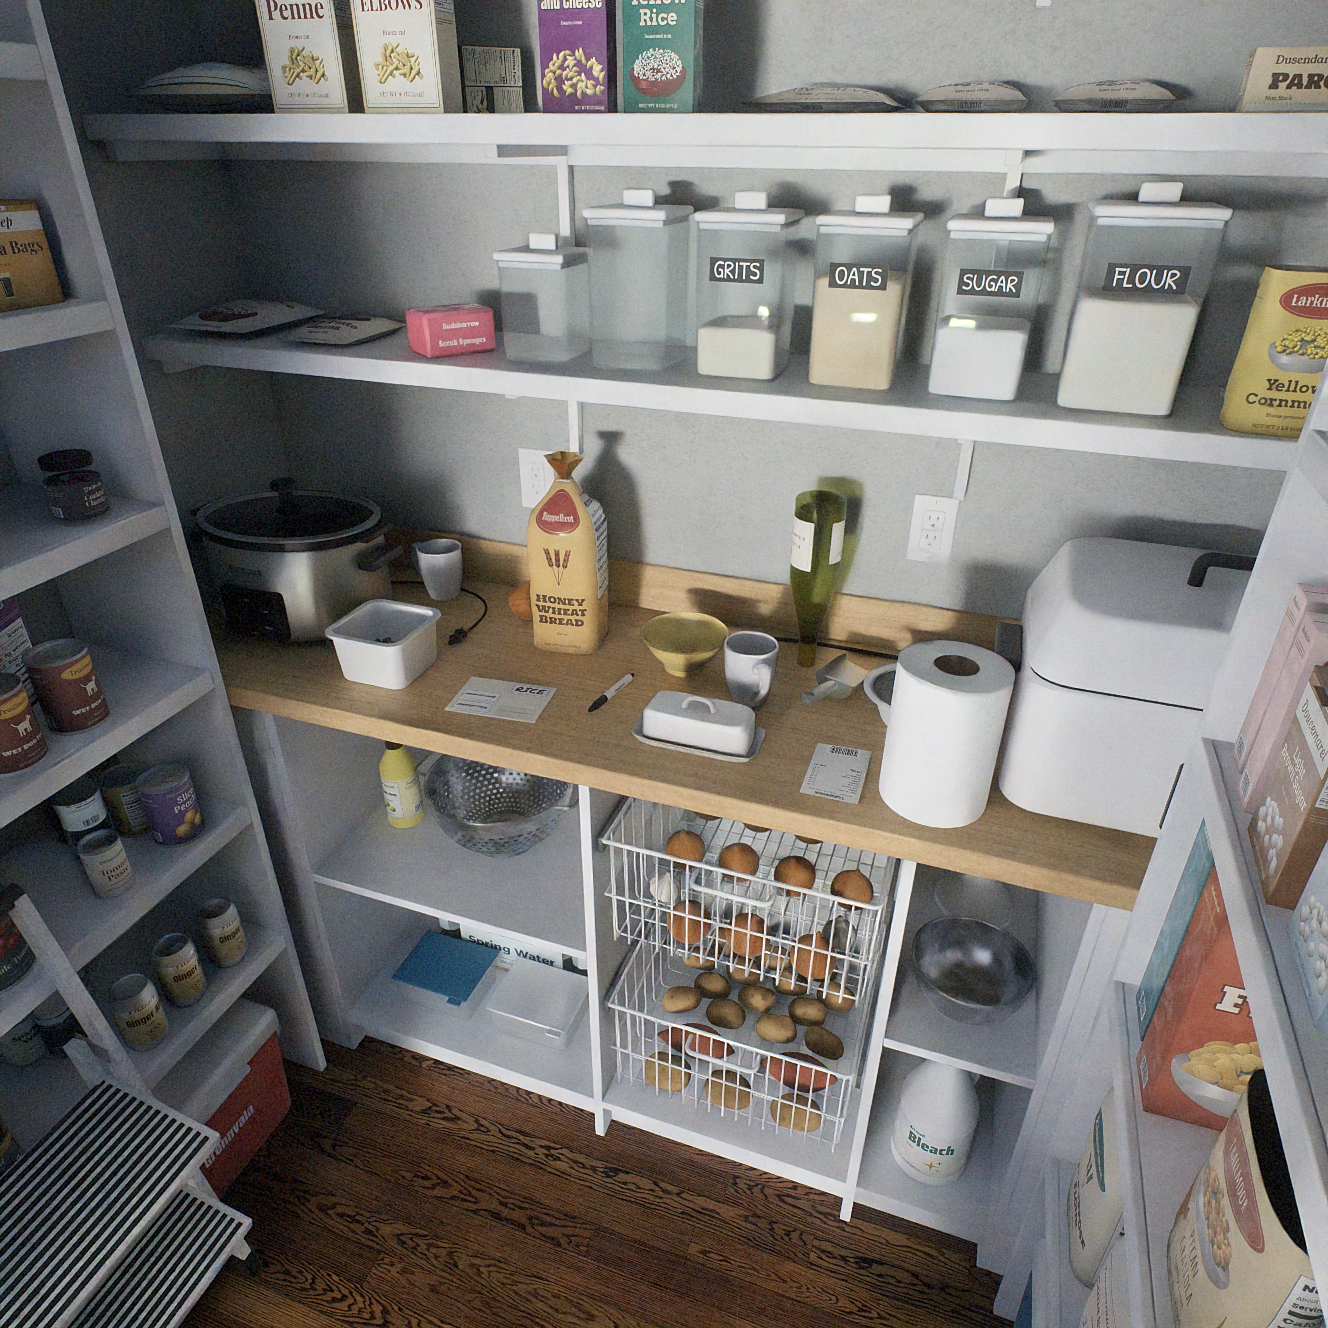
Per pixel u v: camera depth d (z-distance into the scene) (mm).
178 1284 1347
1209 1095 936
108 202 1436
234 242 1678
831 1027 1826
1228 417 1075
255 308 1555
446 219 1543
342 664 1495
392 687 1483
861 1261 1597
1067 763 1153
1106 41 1148
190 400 1647
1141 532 1403
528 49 1377
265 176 1618
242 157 1594
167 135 1335
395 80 1216
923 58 1219
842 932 1506
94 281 1157
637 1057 1767
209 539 1541
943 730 1128
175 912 1758
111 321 1172
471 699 1464
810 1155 1649
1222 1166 752
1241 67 1117
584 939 1576
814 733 1389
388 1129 1803
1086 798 1167
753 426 1531
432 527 1853
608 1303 1536
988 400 1199
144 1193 1229
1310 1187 549
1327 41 1080
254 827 1589
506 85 1343
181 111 1368
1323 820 692
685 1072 1683
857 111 1088
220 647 1609
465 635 1639
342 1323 1507
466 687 1496
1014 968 1483
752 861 1630
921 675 1137
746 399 1229
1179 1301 791
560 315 1554
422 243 1577
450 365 1358
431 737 1390
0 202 1060
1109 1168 1080
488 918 1617
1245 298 1223
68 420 1285
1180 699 1072
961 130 1008
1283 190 1157
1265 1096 776
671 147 1355
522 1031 1874
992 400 1199
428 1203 1678
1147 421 1114
